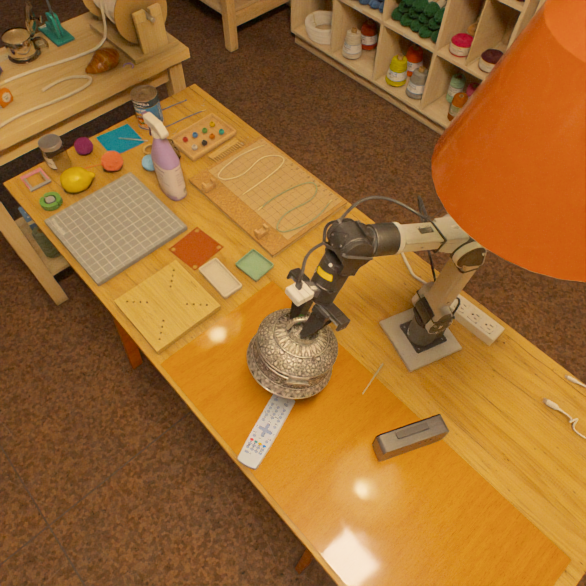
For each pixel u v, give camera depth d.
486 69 2.374
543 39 0.413
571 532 1.082
